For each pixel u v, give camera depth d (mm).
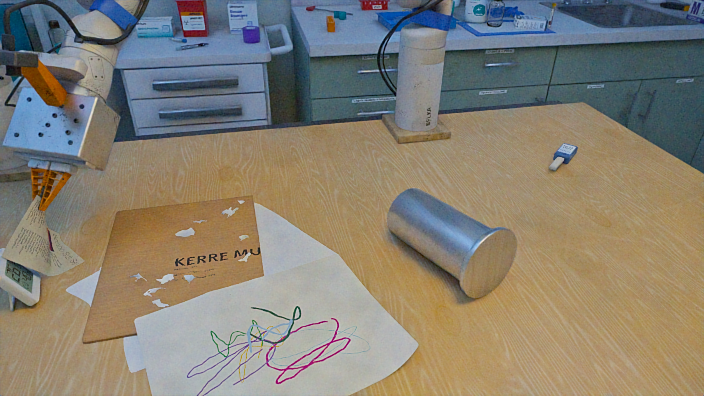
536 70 1809
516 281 676
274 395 519
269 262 701
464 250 613
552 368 554
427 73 974
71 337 581
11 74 566
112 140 696
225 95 1746
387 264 702
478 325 607
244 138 1040
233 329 590
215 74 1700
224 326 592
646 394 528
